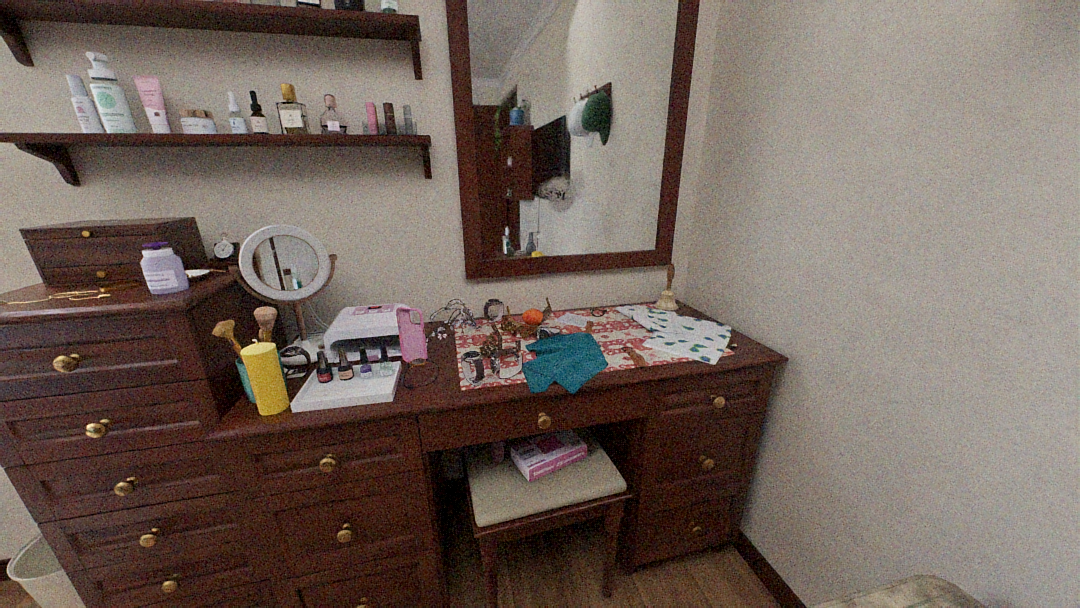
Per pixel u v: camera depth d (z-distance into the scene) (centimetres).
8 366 71.5
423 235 119.0
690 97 123.8
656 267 141.2
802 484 103.2
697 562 125.9
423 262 121.7
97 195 97.9
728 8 113.7
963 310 67.6
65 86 90.0
